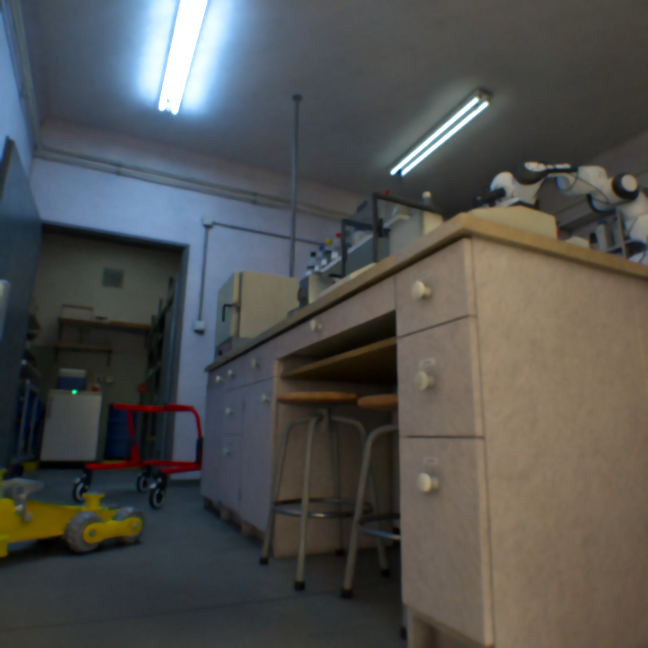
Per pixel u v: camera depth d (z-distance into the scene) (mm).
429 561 843
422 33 2923
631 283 1070
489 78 3289
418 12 2771
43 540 1672
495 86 3365
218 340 2803
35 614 1023
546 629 757
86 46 3026
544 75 3242
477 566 738
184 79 3248
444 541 814
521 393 841
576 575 810
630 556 881
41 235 3643
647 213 1819
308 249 4575
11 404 3199
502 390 822
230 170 4386
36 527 1512
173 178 4127
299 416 1729
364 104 3587
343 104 3590
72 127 3812
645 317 1067
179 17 2745
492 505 760
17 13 2443
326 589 1263
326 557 1602
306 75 3296
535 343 884
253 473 1826
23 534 1474
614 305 1022
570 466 858
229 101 3565
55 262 5876
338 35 2950
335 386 1819
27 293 3336
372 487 1455
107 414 5777
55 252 5900
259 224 4401
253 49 3067
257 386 1903
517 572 755
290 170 4513
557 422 866
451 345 859
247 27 2893
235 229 4284
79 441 5073
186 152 4195
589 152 4126
